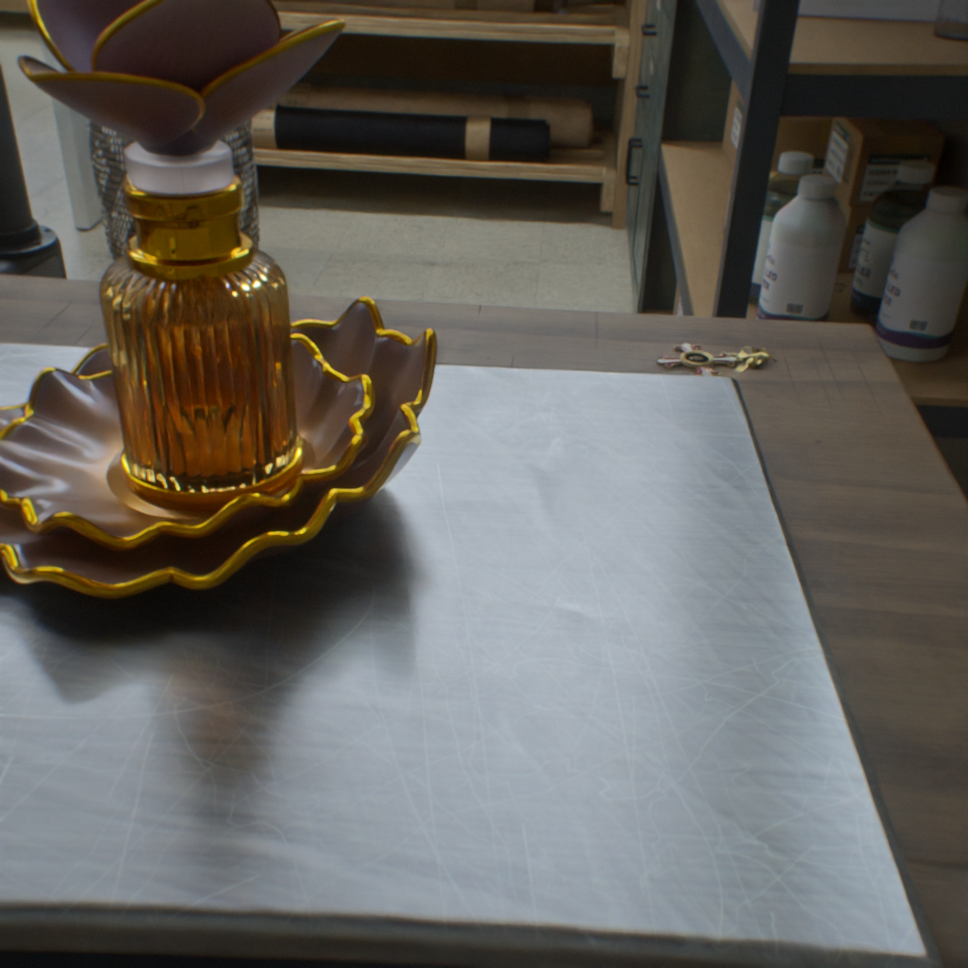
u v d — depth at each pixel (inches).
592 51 152.44
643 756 9.89
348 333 14.73
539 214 145.39
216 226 11.67
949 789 13.18
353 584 11.93
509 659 10.95
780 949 8.35
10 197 42.36
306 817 9.23
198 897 8.57
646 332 24.20
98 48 10.17
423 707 10.35
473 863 8.87
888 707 14.30
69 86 9.92
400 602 11.68
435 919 8.45
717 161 91.53
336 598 11.72
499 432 14.89
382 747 9.91
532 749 9.93
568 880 8.76
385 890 8.64
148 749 9.84
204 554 11.88
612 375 16.46
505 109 144.89
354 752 9.85
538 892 8.66
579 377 16.38
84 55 11.42
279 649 11.00
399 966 8.92
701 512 13.32
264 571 12.10
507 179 158.28
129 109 10.30
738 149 51.46
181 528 11.40
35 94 189.82
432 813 9.29
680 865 8.92
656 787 9.59
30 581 11.08
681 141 96.65
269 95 10.90
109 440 13.83
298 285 122.37
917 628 15.68
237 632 11.21
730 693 10.62
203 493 12.54
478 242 135.75
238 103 10.77
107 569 11.39
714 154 93.29
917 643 15.41
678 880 8.80
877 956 8.34
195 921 8.46
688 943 8.36
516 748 9.93
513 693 10.54
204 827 9.13
